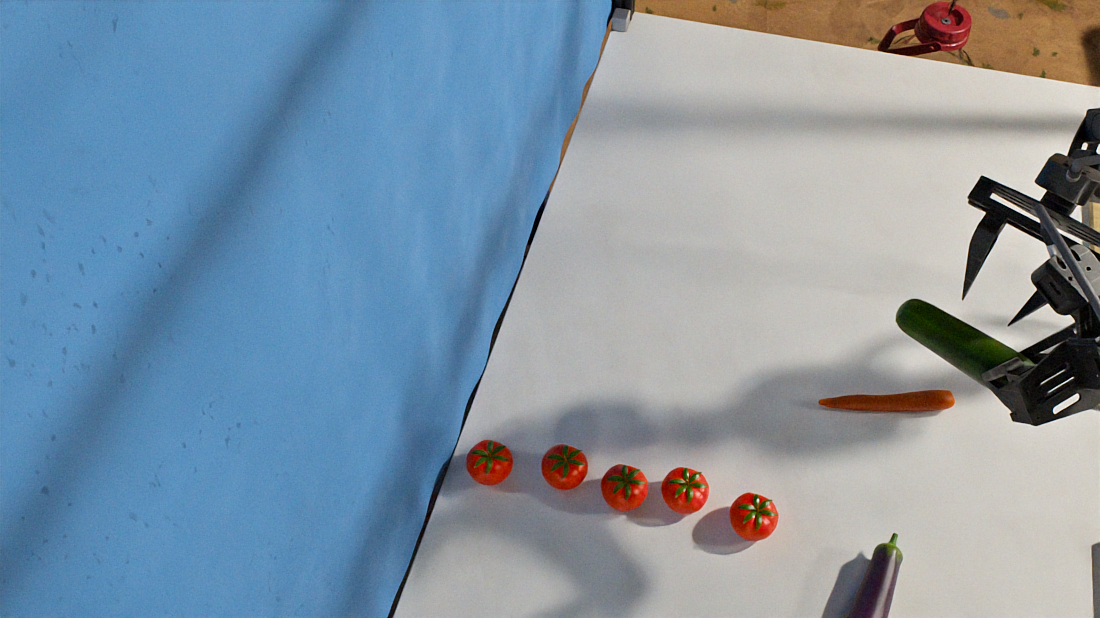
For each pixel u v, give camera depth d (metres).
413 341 0.972
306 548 0.822
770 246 1.394
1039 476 1.186
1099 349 0.793
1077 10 2.793
